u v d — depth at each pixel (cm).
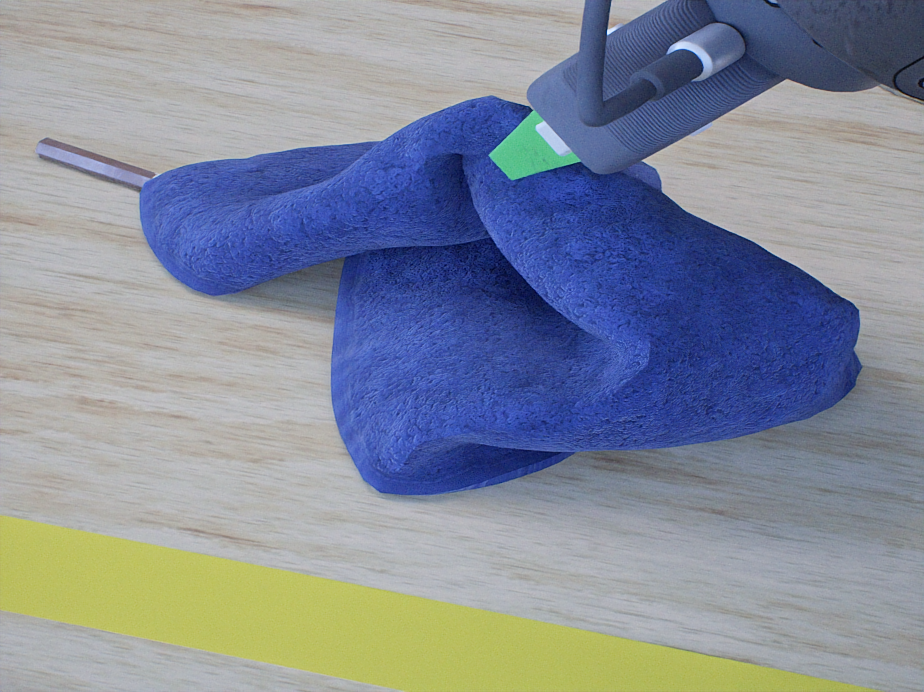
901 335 66.7
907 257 70.1
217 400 61.9
